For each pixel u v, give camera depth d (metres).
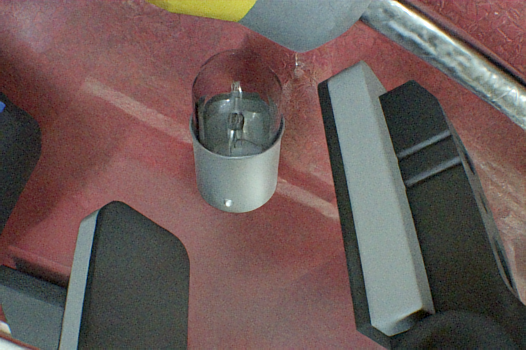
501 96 0.069
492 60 0.067
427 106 0.060
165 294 0.089
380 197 0.052
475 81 0.068
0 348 0.265
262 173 0.089
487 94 0.069
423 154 0.056
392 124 0.062
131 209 0.091
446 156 0.054
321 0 0.054
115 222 0.086
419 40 0.064
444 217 0.051
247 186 0.090
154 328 0.083
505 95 0.069
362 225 0.052
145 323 0.082
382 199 0.052
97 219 0.085
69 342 0.072
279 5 0.055
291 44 0.061
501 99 0.069
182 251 0.099
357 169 0.056
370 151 0.056
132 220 0.090
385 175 0.053
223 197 0.093
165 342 0.084
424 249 0.050
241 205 0.094
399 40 0.065
